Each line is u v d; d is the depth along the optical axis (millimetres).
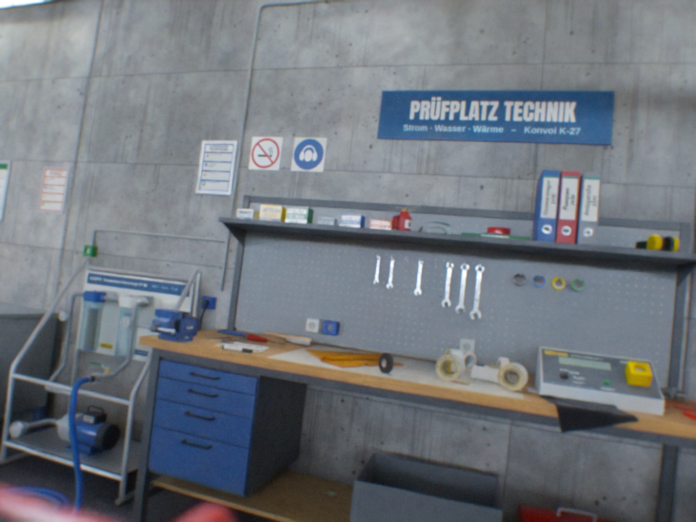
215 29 3168
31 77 3624
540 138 2508
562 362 1928
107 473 2449
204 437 2145
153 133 3235
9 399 2682
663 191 2329
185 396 2188
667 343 2232
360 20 2874
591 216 2092
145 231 3182
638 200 2359
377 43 2829
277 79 2999
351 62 2866
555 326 2382
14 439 2695
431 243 2510
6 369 2894
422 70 2736
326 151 2861
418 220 2627
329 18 2934
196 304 2900
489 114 2594
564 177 2139
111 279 3075
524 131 2534
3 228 3565
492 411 1805
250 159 2998
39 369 3120
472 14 2681
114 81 3377
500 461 2435
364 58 2844
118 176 3288
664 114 2356
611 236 2344
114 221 3264
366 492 2034
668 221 2311
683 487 2191
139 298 2819
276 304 2865
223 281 2956
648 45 2404
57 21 3600
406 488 2363
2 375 2872
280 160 2942
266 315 2834
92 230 3312
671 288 2248
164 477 2358
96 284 3106
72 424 2285
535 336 2405
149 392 2240
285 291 2813
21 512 455
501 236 2204
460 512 1932
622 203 2379
